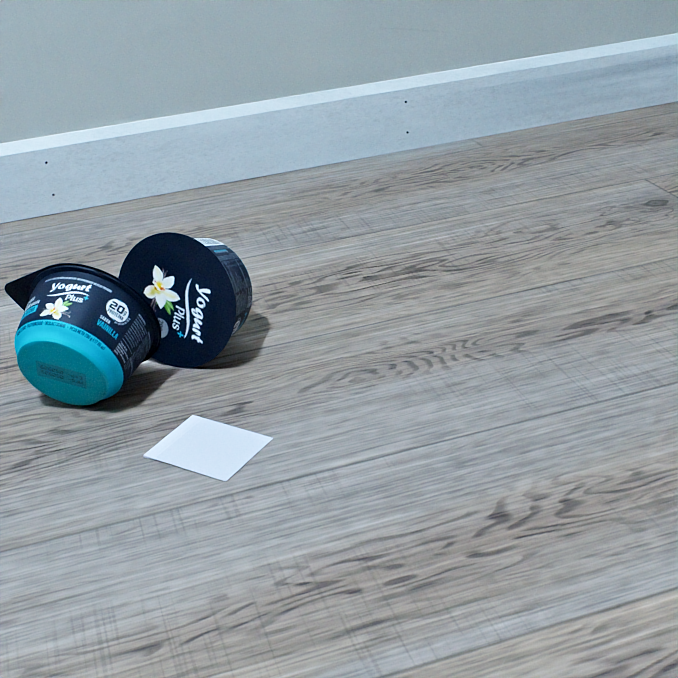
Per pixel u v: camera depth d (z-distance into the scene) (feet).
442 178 3.759
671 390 2.420
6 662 1.824
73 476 2.304
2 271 3.331
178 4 3.591
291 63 3.802
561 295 2.883
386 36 3.865
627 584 1.874
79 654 1.828
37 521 2.171
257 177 3.922
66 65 3.567
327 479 2.221
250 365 2.676
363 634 1.816
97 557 2.054
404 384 2.535
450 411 2.415
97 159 3.705
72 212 3.749
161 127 3.728
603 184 3.585
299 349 2.730
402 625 1.828
